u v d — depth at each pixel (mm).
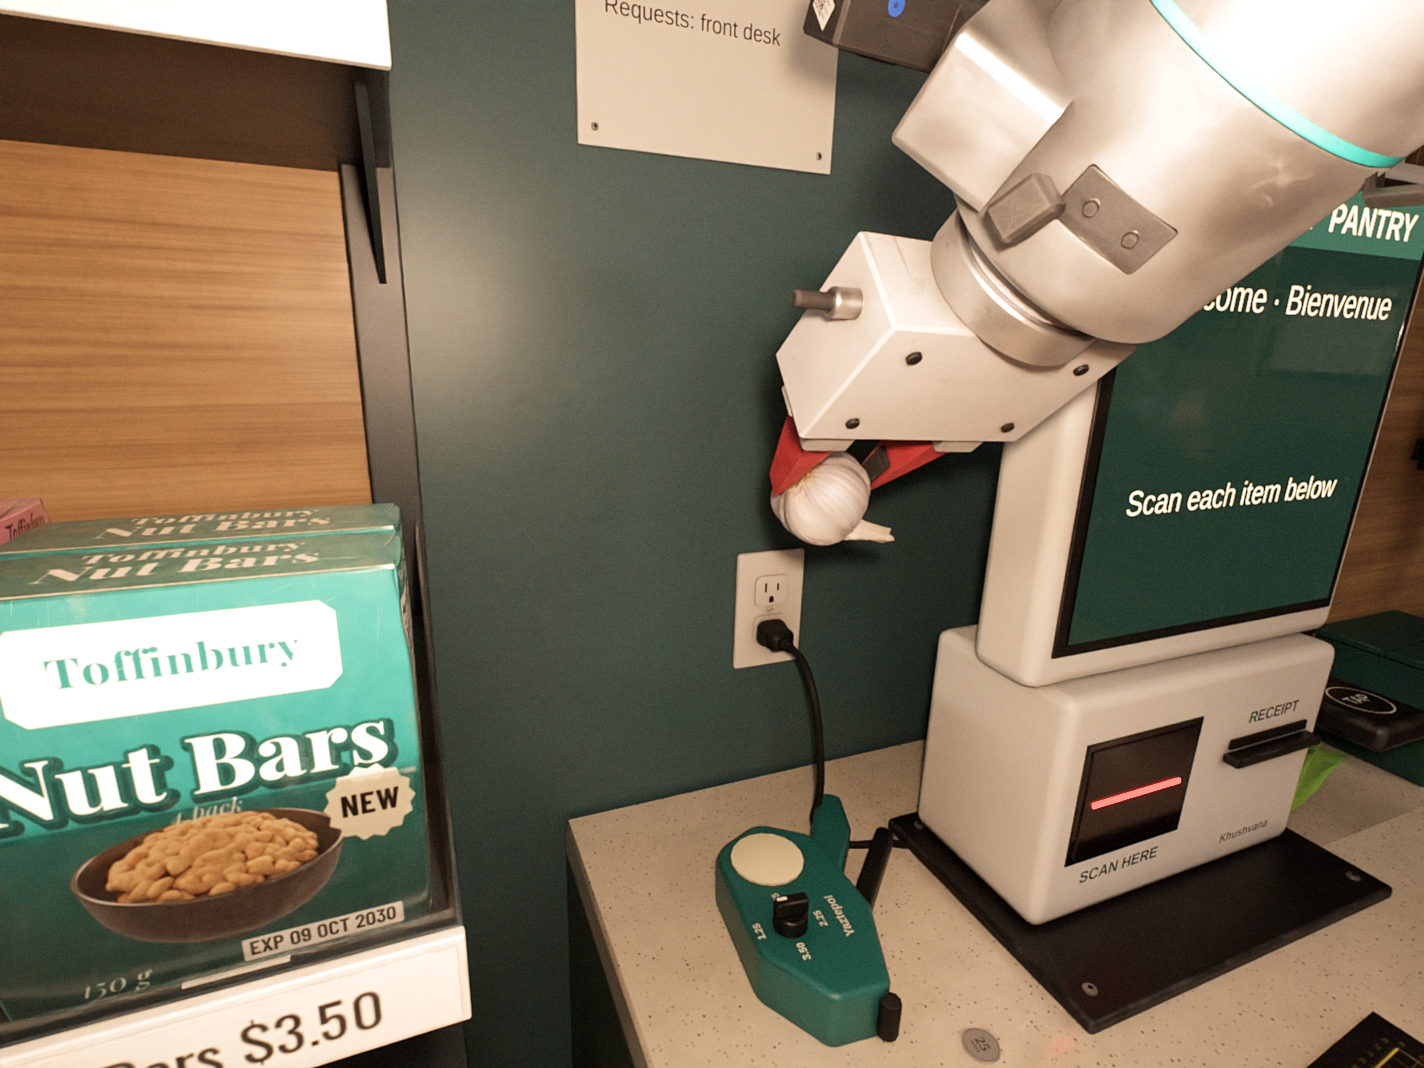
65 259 408
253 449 467
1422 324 948
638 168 545
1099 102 189
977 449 741
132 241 417
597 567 617
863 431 313
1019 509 486
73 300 414
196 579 194
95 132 363
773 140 574
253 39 203
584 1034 658
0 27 233
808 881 536
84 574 196
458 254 514
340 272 460
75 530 236
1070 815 513
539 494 581
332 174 445
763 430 643
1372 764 784
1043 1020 480
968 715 578
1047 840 516
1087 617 490
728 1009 481
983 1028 473
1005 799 547
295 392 468
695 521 641
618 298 565
